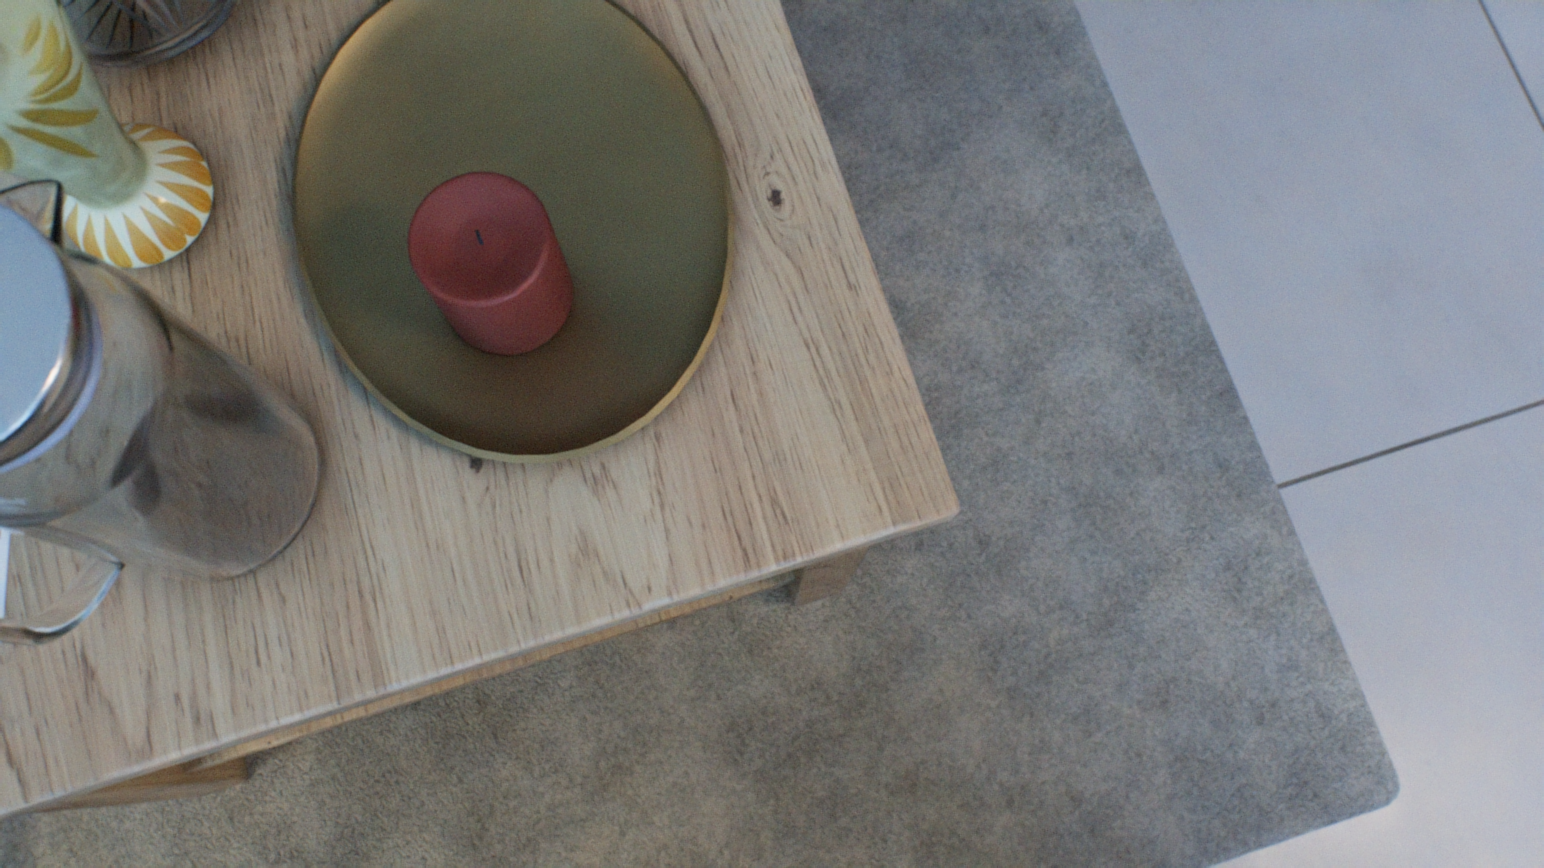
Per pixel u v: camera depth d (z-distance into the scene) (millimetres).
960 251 1125
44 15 488
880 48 1171
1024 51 1171
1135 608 1051
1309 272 1125
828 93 1160
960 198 1136
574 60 665
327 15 675
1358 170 1148
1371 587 1060
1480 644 1049
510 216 570
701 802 1015
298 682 594
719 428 622
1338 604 1057
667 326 630
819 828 1010
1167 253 1124
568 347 628
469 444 608
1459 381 1102
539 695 1034
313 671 595
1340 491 1079
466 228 571
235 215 648
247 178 653
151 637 598
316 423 623
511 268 563
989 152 1147
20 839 1008
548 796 1016
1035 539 1064
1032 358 1101
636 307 633
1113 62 1174
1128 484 1075
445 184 568
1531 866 1008
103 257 624
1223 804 1014
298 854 1005
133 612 601
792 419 623
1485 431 1092
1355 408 1096
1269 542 1064
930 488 615
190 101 663
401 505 613
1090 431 1086
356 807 1013
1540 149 1153
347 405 625
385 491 615
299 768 1020
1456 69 1172
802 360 631
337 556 607
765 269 642
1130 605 1051
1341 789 1017
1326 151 1153
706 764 1021
